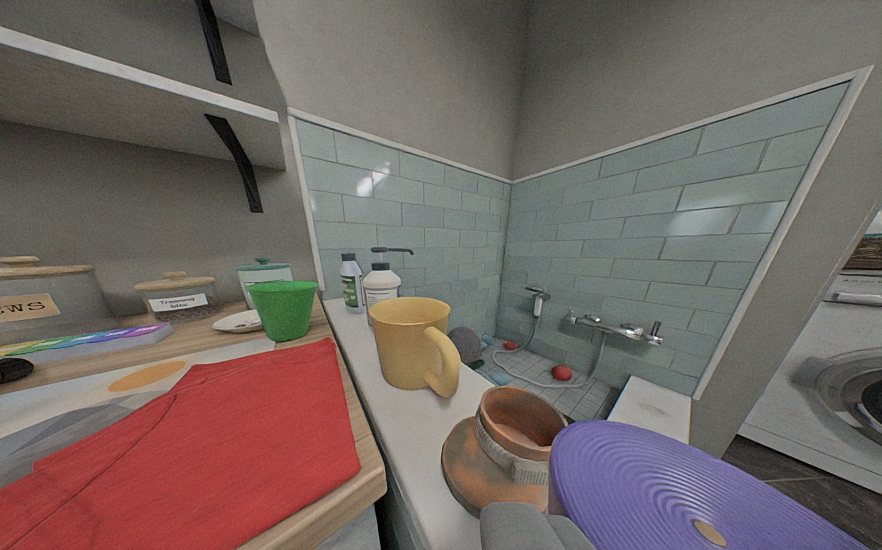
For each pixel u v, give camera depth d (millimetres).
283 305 232
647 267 616
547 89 763
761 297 474
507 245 1015
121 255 355
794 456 664
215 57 354
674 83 524
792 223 430
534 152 840
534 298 943
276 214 468
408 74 565
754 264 469
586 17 640
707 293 531
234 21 361
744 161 458
